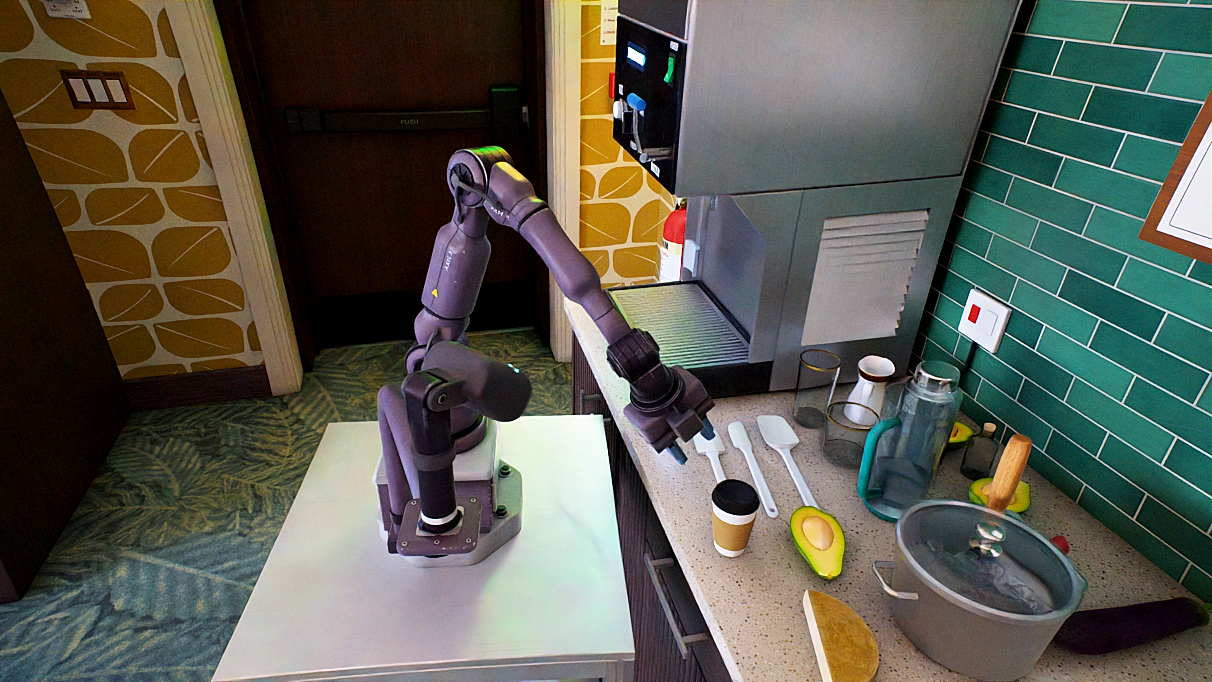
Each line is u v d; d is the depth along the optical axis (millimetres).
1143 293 1057
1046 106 1172
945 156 1260
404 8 2768
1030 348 1239
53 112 2411
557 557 1152
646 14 1228
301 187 2995
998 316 1279
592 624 1046
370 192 3063
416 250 3229
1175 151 1005
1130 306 1075
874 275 1355
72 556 2301
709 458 1269
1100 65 1089
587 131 2794
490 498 1093
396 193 3088
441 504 577
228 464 2652
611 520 1223
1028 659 899
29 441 2250
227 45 2534
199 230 2665
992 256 1293
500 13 2846
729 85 1113
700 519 1139
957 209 1360
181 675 1946
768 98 1137
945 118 1225
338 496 1274
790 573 1051
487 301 3428
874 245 1326
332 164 2977
